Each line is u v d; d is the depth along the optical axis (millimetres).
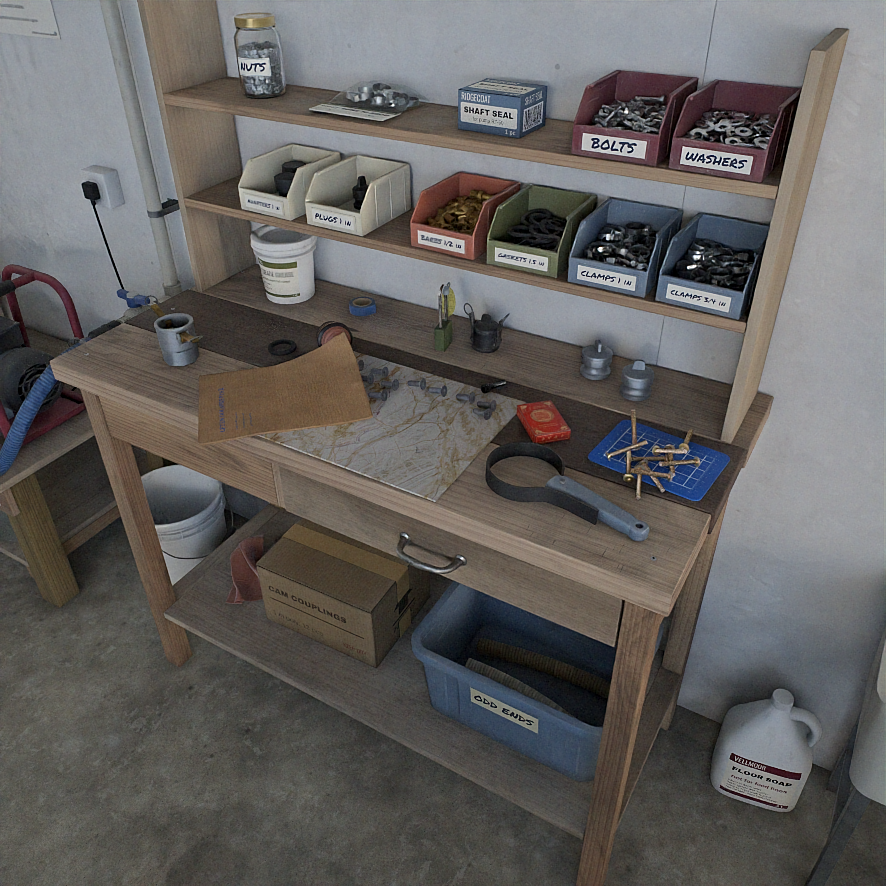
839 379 1300
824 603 1533
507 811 1679
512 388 1394
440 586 1931
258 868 1590
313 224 1474
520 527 1102
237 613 1869
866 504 1386
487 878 1569
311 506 1348
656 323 1415
